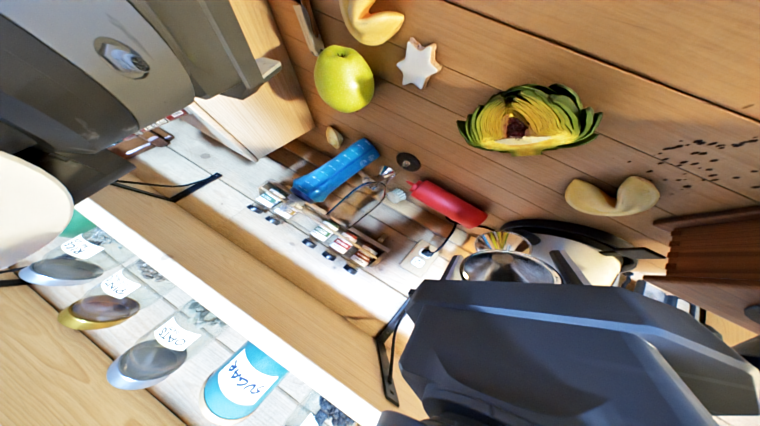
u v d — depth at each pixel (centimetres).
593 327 6.4
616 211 18.5
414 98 23.1
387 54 20.1
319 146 53.1
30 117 6.1
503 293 9.0
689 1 9.6
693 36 10.3
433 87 20.6
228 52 12.4
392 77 22.2
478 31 14.7
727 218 15.8
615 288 7.2
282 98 32.5
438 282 11.8
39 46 5.7
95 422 26.7
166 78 8.8
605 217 23.2
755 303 12.9
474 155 25.8
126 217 28.0
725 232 15.6
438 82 19.8
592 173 19.5
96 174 9.7
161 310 38.4
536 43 13.6
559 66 14.0
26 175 5.4
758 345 11.5
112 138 8.5
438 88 20.4
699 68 11.0
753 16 9.1
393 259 47.5
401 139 31.2
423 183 35.3
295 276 43.5
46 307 35.9
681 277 15.1
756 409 5.2
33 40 5.6
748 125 11.8
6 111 5.8
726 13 9.3
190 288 23.6
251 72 14.4
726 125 12.3
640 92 13.0
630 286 50.9
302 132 41.8
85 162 9.1
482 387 5.5
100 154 9.4
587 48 12.6
